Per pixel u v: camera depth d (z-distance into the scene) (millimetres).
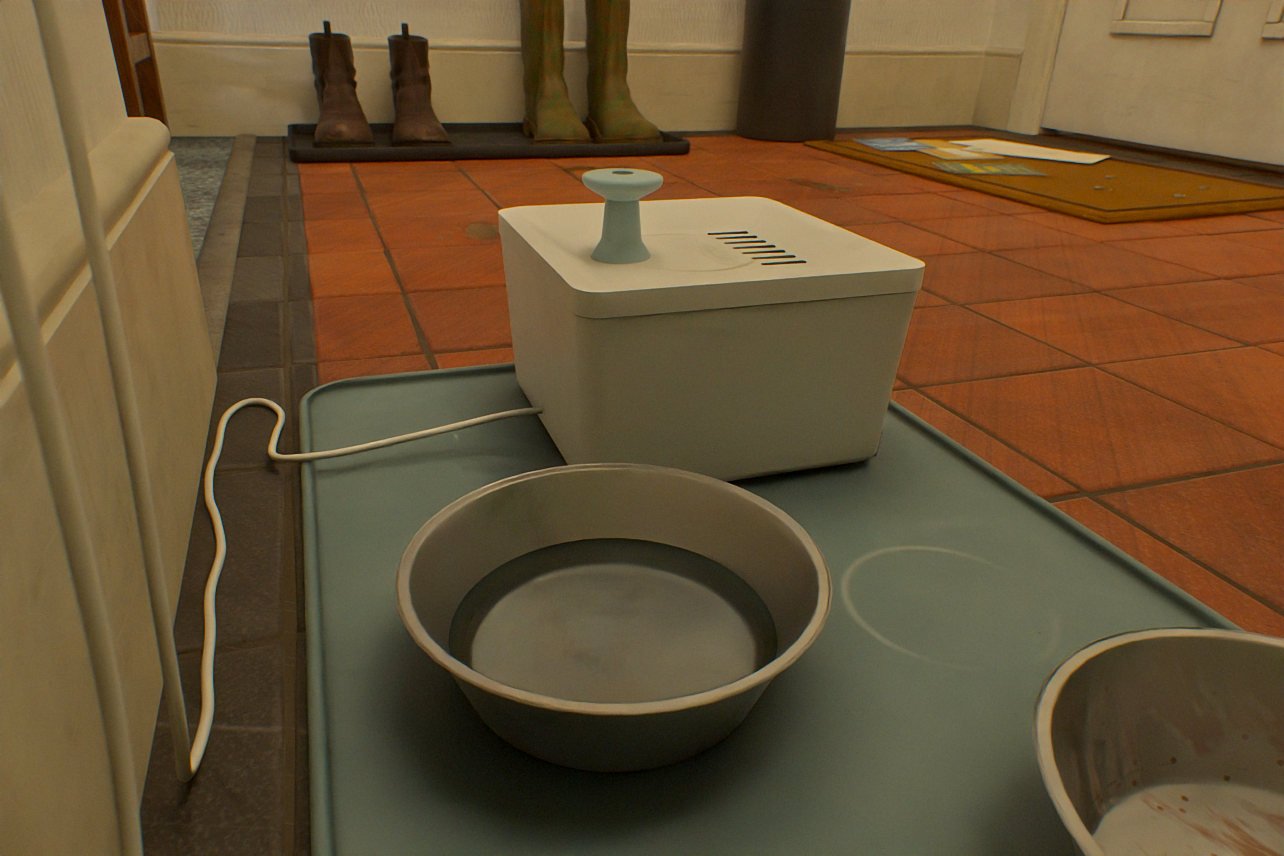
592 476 390
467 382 600
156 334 407
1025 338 721
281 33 1579
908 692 337
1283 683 293
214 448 501
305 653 352
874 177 1407
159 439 383
